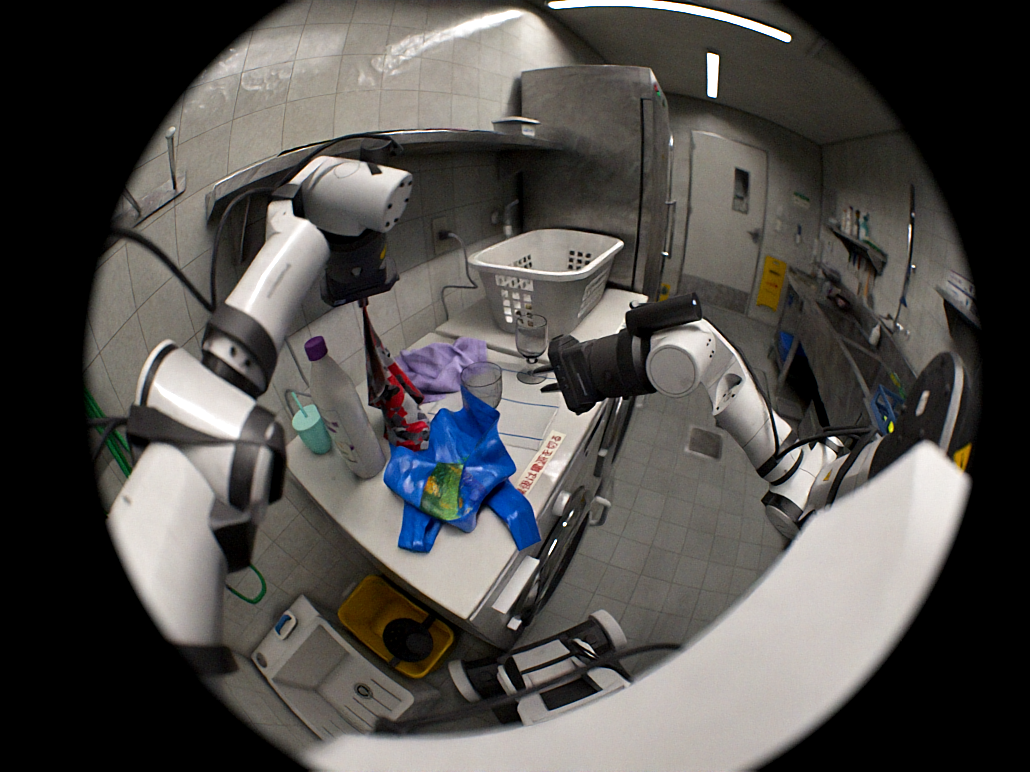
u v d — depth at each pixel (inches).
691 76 53.79
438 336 37.81
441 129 21.88
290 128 13.45
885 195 21.37
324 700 16.06
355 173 8.41
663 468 61.94
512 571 18.46
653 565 45.05
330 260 11.46
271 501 6.29
